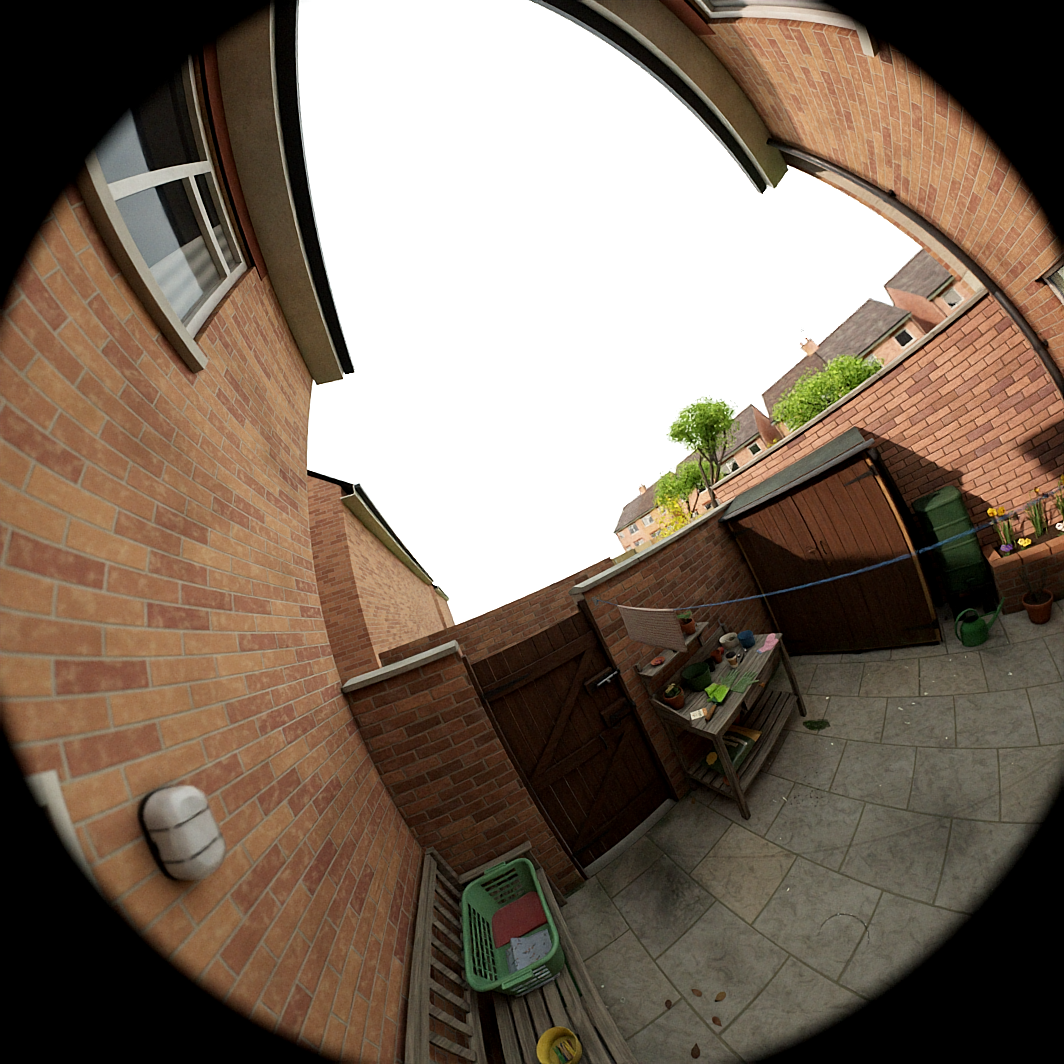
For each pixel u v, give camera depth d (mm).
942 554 815
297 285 1015
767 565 2110
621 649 1614
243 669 478
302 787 443
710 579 2142
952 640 638
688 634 1698
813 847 430
